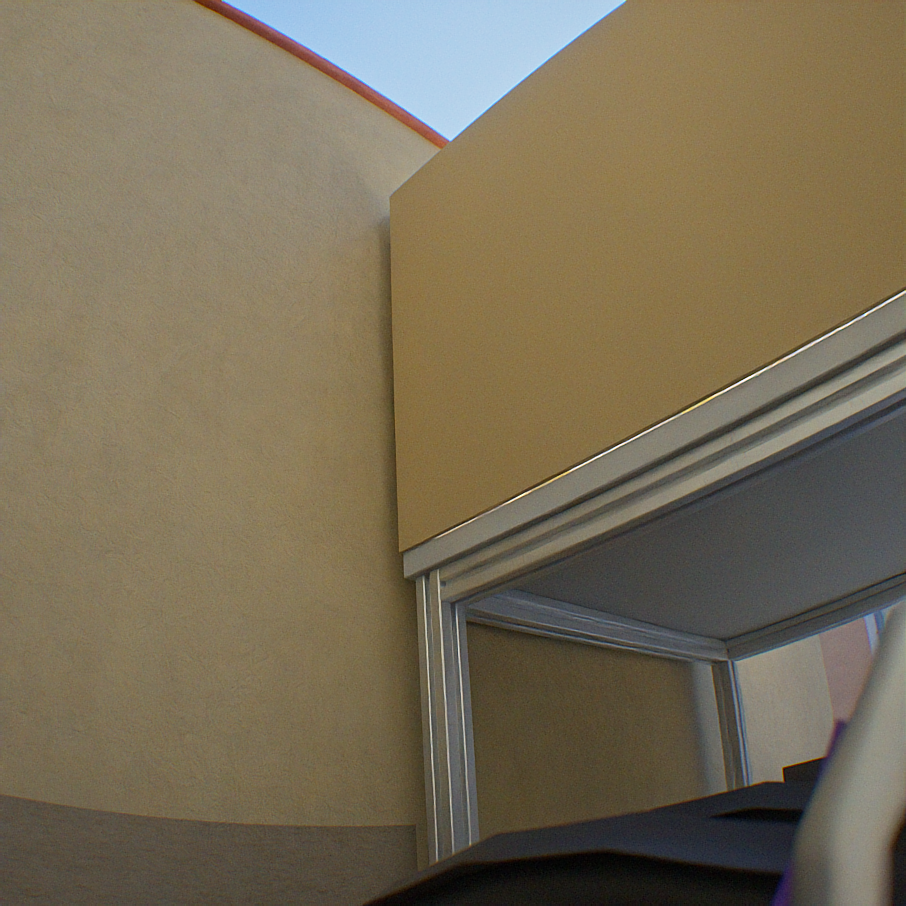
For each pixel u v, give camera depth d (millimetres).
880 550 908
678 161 683
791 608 1140
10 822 458
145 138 884
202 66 1044
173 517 709
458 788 711
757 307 565
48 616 569
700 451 596
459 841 680
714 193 633
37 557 583
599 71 837
